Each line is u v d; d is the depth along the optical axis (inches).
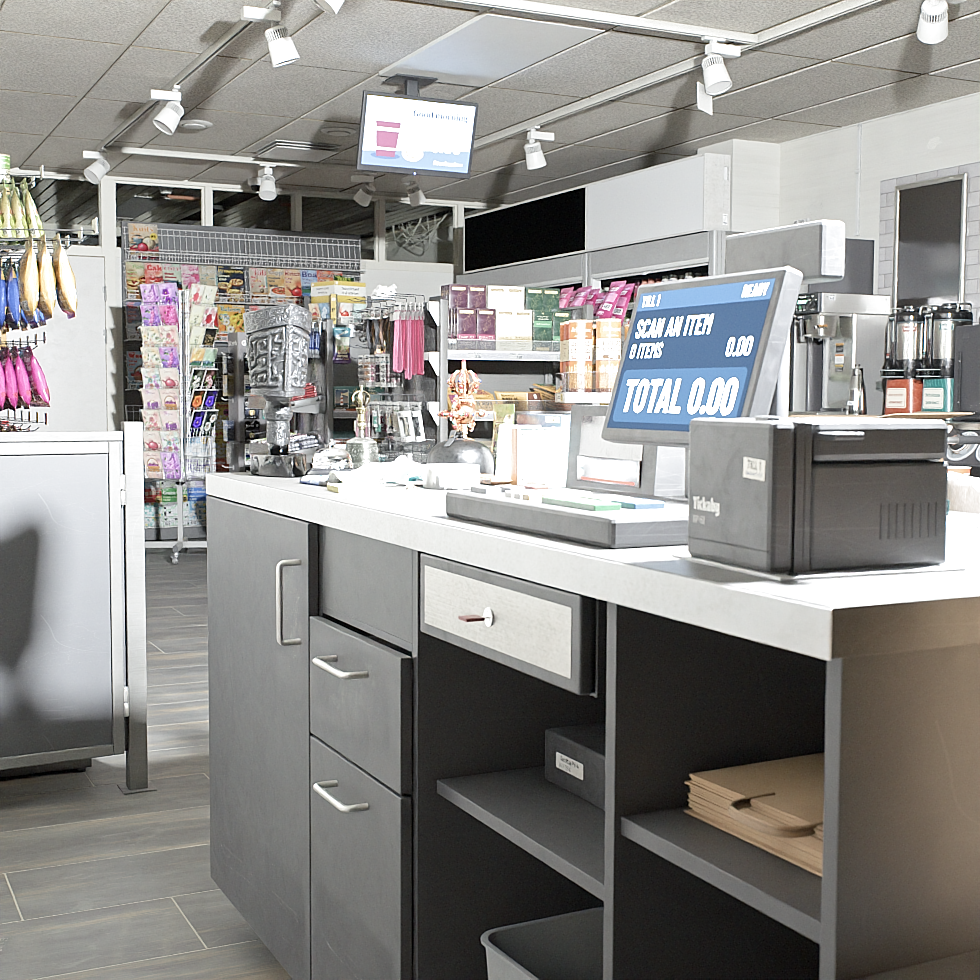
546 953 71.78
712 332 64.82
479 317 219.26
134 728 144.94
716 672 55.45
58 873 120.60
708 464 50.88
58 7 219.30
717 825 52.33
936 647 42.86
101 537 140.18
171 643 230.79
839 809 41.76
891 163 301.71
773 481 47.16
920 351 274.85
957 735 43.73
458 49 243.81
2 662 136.03
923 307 274.48
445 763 72.26
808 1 213.95
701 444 51.31
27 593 136.82
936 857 43.68
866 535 48.74
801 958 58.43
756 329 61.78
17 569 136.18
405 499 81.28
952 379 265.91
